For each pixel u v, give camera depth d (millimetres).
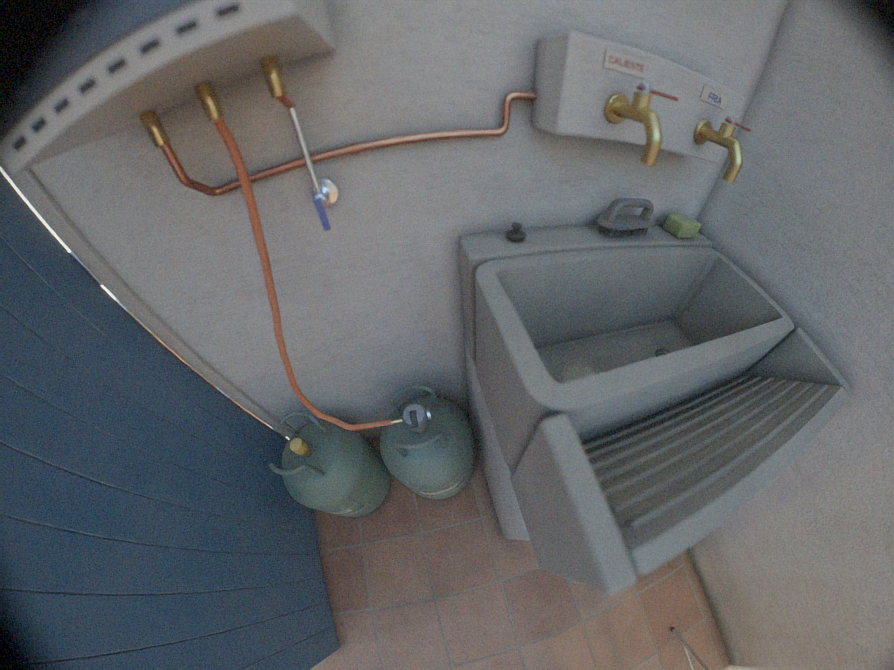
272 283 378
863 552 233
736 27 197
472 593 801
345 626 710
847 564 261
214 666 262
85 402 231
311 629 588
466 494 1017
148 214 258
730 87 296
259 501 654
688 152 342
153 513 309
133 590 206
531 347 341
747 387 446
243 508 574
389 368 792
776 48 202
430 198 433
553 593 790
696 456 301
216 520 464
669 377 314
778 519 463
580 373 628
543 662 647
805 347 361
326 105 266
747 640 486
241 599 421
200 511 430
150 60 67
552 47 230
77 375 223
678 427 383
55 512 138
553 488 278
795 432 251
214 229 335
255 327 526
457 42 240
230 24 77
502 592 801
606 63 225
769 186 367
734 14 179
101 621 134
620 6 204
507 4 205
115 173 187
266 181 317
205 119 210
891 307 199
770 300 429
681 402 486
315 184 322
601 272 506
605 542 205
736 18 184
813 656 266
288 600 570
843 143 190
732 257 523
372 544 896
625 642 657
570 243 486
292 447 616
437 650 681
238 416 691
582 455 255
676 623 666
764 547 496
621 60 221
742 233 475
